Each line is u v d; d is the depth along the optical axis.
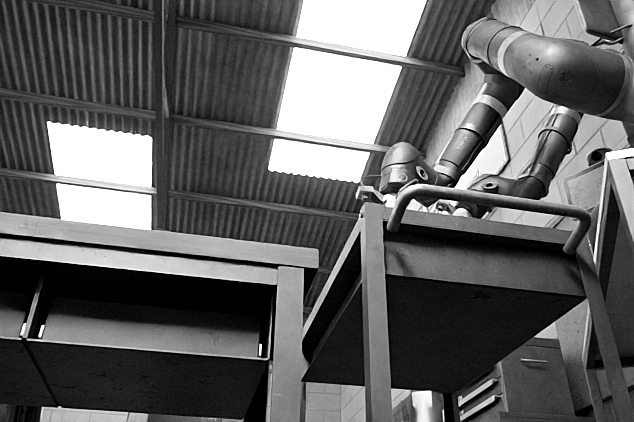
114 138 5.482
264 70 4.976
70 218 6.284
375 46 4.843
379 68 4.998
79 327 1.115
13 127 5.352
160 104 4.366
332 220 6.419
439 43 4.849
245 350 1.162
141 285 1.247
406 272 1.081
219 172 5.850
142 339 1.129
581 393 2.765
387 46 4.845
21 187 5.901
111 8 4.452
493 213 3.920
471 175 4.279
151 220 6.328
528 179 1.704
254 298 1.297
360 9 4.601
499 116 1.623
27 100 5.028
